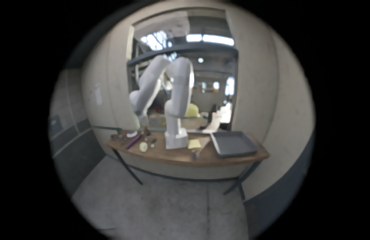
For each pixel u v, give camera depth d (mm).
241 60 285
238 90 404
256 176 481
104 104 613
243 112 450
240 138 480
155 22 451
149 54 357
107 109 637
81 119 681
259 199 282
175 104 277
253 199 355
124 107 588
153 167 962
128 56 380
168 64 277
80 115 647
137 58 371
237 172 785
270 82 273
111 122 717
